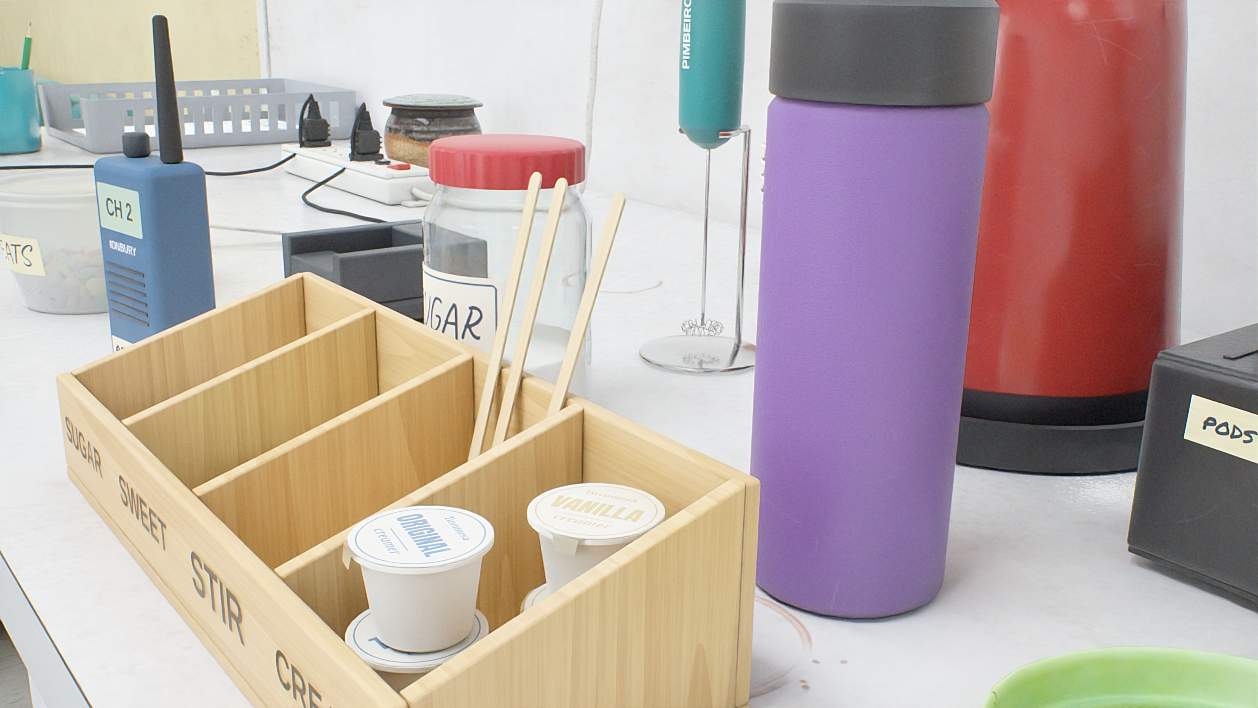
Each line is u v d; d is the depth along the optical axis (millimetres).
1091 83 510
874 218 366
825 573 401
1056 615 412
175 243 595
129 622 396
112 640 385
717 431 579
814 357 384
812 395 387
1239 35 722
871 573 398
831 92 360
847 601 402
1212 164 747
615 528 325
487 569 372
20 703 1730
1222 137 740
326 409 488
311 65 1788
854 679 371
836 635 397
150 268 591
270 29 1889
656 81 1161
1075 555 457
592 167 1266
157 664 372
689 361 672
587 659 303
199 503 375
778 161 382
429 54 1503
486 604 375
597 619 302
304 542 409
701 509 317
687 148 1140
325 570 338
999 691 329
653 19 1150
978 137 371
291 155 1310
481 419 420
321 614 340
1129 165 519
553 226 403
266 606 325
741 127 671
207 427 460
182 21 2208
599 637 304
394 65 1581
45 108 1615
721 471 333
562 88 1287
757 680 370
